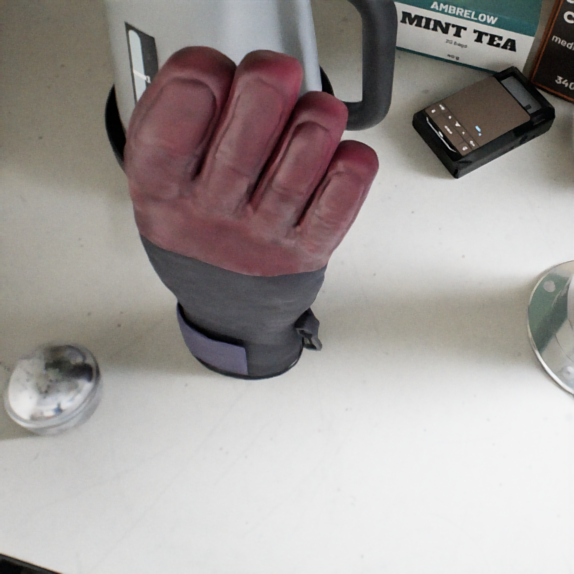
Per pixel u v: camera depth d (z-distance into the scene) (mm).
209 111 315
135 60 477
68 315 505
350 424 491
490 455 493
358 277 554
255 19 458
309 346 478
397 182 611
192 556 435
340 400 499
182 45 456
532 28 648
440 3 646
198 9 437
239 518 449
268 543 444
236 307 409
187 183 341
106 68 635
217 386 492
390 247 574
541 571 458
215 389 491
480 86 651
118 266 531
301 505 458
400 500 469
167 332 508
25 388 426
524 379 528
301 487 464
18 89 608
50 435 461
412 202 602
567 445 505
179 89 309
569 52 650
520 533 469
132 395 481
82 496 444
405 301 549
